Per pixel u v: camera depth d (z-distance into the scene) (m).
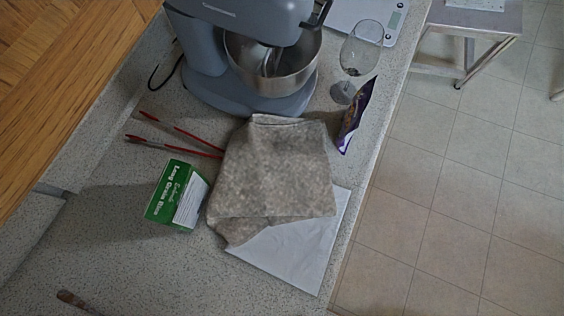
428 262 1.526
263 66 0.646
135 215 0.701
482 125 1.765
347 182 0.724
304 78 0.642
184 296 0.646
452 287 1.490
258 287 0.651
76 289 0.651
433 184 1.654
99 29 0.232
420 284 1.494
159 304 0.641
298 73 0.606
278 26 0.512
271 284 0.653
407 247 1.549
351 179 0.727
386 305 1.464
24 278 0.660
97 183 0.725
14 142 0.205
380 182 1.657
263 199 0.665
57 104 0.223
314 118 0.772
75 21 0.212
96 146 0.735
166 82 0.814
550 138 1.738
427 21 1.421
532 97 1.822
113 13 0.239
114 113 0.749
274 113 0.746
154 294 0.648
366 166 0.736
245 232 0.672
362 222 1.588
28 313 0.640
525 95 1.826
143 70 0.789
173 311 0.637
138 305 0.641
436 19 1.424
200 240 0.682
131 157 0.746
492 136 1.743
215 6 0.526
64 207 0.707
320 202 0.673
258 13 0.499
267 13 0.492
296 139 0.752
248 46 0.749
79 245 0.680
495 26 1.409
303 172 0.704
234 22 0.543
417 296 1.477
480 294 1.481
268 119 0.740
